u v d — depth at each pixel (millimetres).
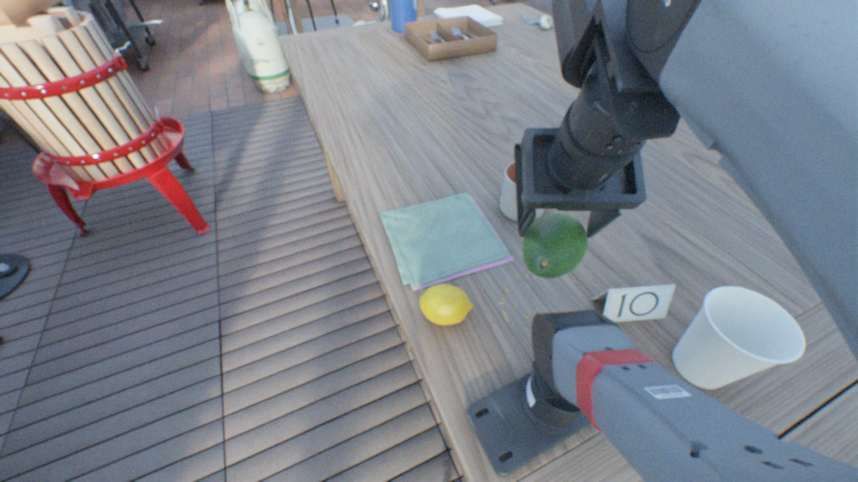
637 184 304
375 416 1110
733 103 125
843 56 97
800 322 490
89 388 1172
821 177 99
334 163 751
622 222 626
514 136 822
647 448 187
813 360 452
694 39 136
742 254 574
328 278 1477
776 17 110
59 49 1141
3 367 1221
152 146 1484
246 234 1653
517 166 369
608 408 225
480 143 802
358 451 1044
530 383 385
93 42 1225
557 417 362
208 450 1047
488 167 739
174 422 1100
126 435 1076
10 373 1210
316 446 1054
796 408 413
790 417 406
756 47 115
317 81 1031
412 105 927
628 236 602
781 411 411
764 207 120
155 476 1004
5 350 1264
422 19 1429
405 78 1043
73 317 1356
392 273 550
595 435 395
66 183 1402
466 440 391
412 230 608
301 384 1183
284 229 1675
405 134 829
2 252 1583
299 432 1080
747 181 125
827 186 98
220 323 1352
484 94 970
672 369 445
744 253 575
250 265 1527
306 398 1148
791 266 557
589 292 525
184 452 1044
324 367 1218
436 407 430
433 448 1049
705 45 132
